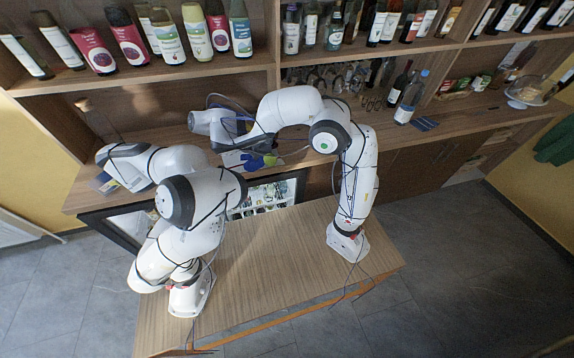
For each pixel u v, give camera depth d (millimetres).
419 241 1781
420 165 1530
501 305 1483
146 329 804
